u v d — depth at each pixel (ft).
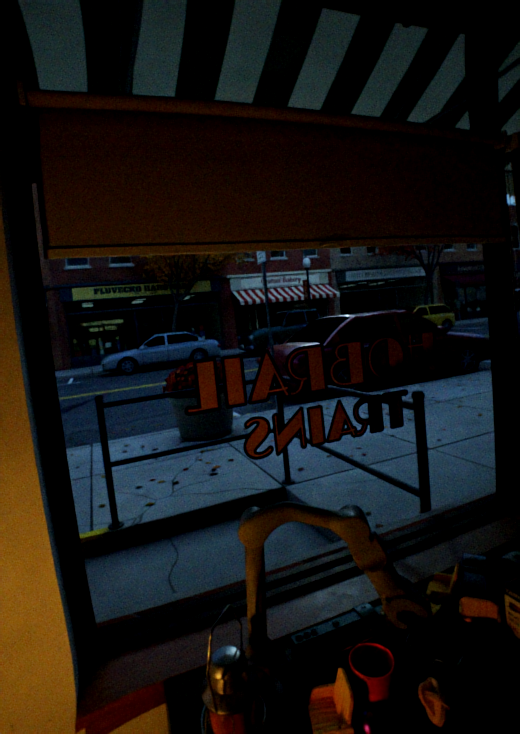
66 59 6.333
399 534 5.364
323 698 3.127
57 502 3.637
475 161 5.172
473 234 5.171
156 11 6.080
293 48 7.111
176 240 3.859
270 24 6.659
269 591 4.500
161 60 6.740
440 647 3.510
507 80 8.912
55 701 3.282
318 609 4.206
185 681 3.442
